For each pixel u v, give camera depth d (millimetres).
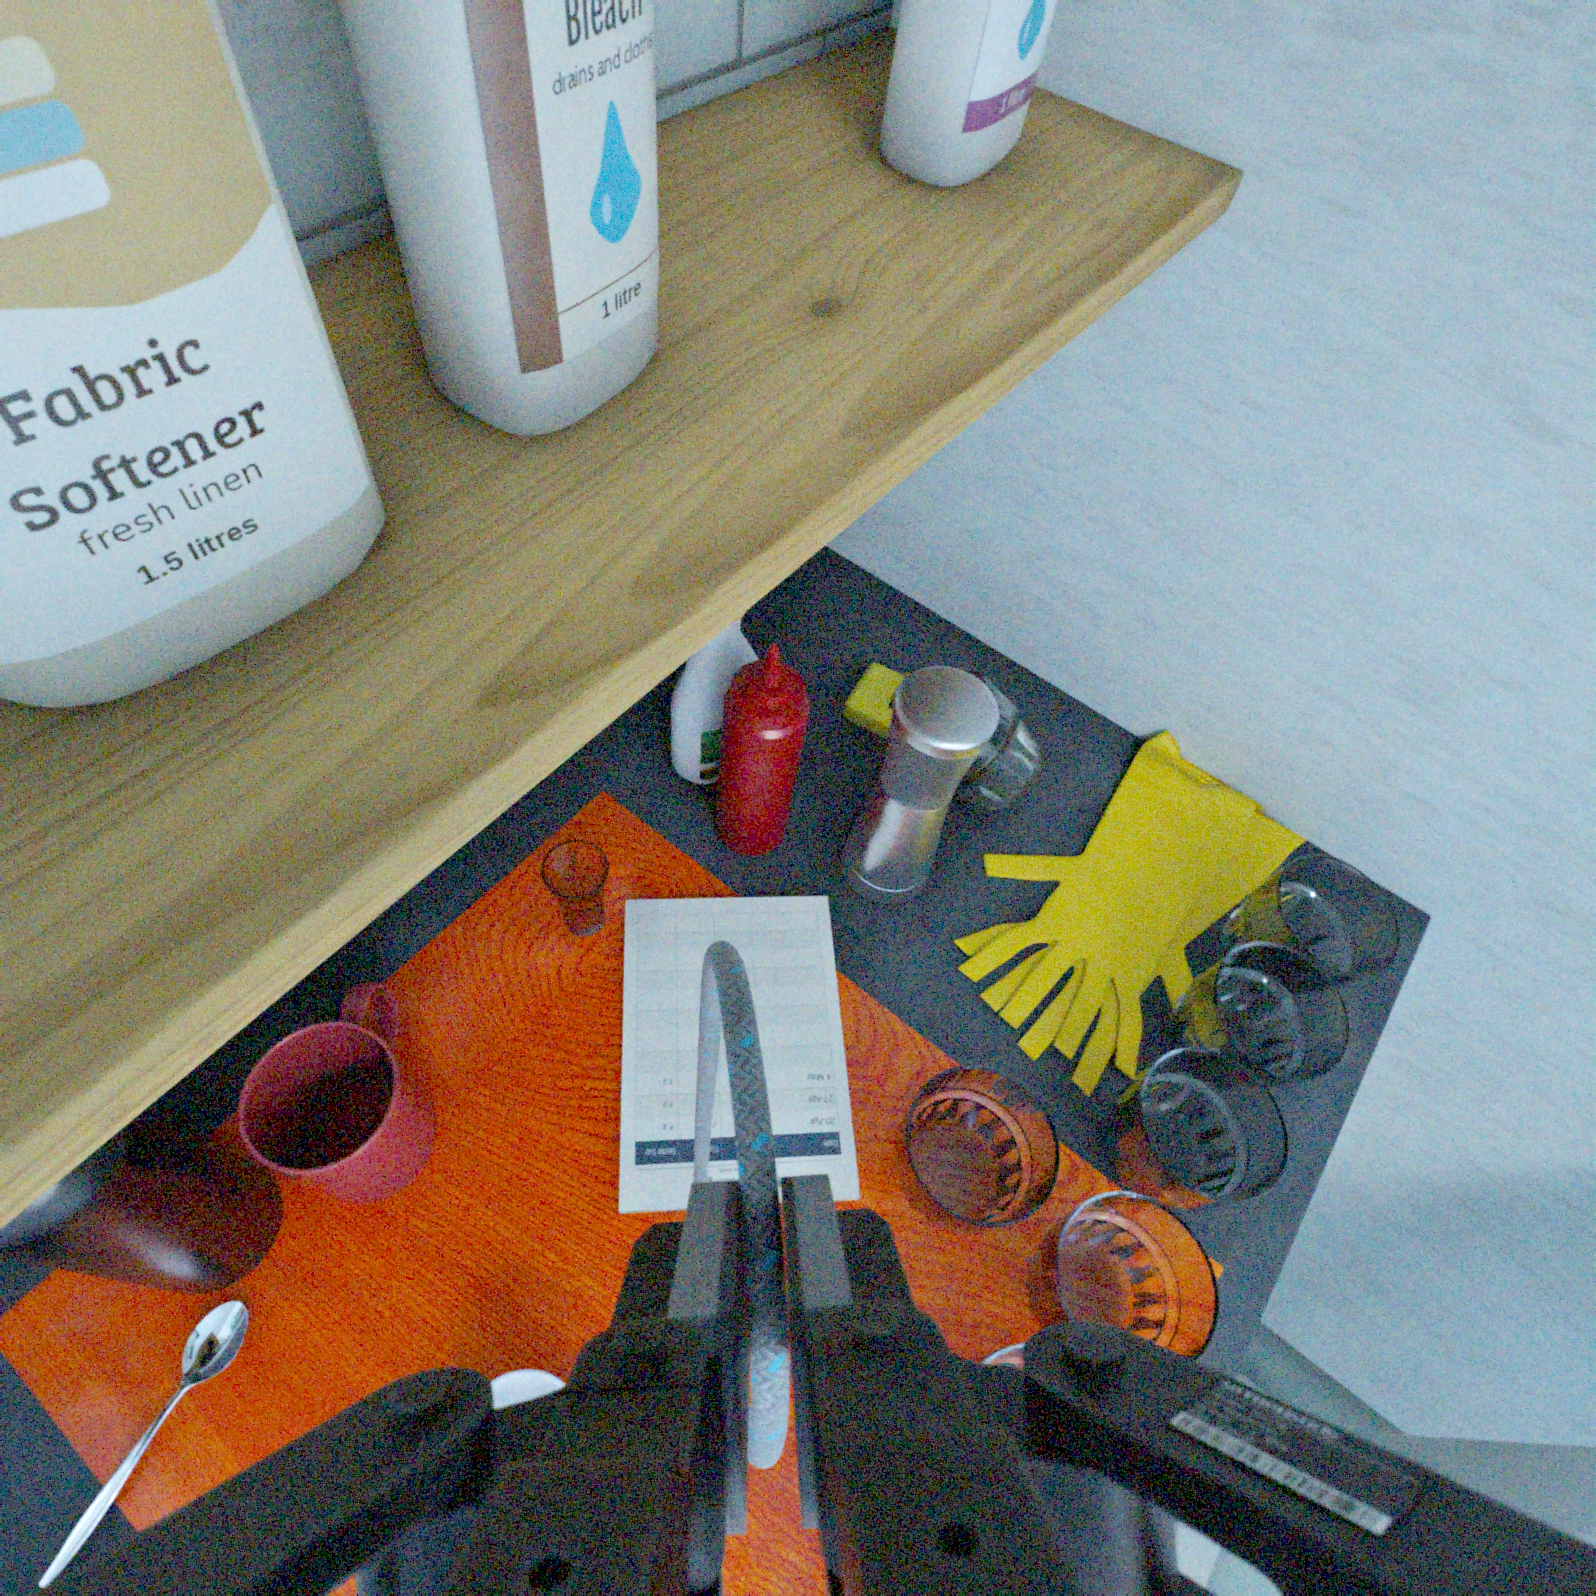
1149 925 695
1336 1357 1309
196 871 226
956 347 380
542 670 269
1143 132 511
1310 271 510
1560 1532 58
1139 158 493
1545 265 449
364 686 260
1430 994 783
